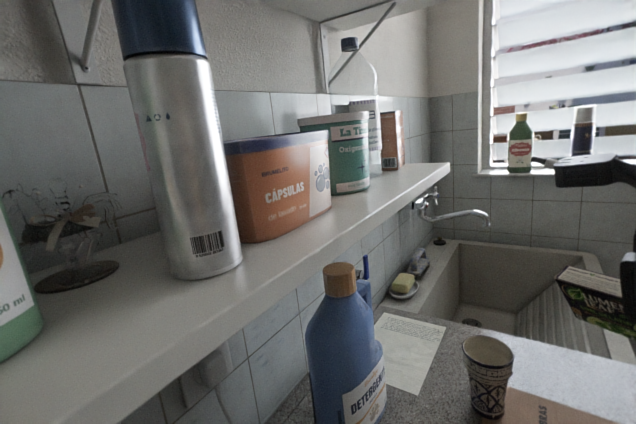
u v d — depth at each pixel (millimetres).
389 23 1045
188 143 241
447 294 1293
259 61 574
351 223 368
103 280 282
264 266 276
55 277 295
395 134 684
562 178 354
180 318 209
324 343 494
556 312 1101
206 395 497
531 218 1327
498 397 551
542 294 1299
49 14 332
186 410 469
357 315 520
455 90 1370
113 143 375
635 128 7067
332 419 522
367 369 537
